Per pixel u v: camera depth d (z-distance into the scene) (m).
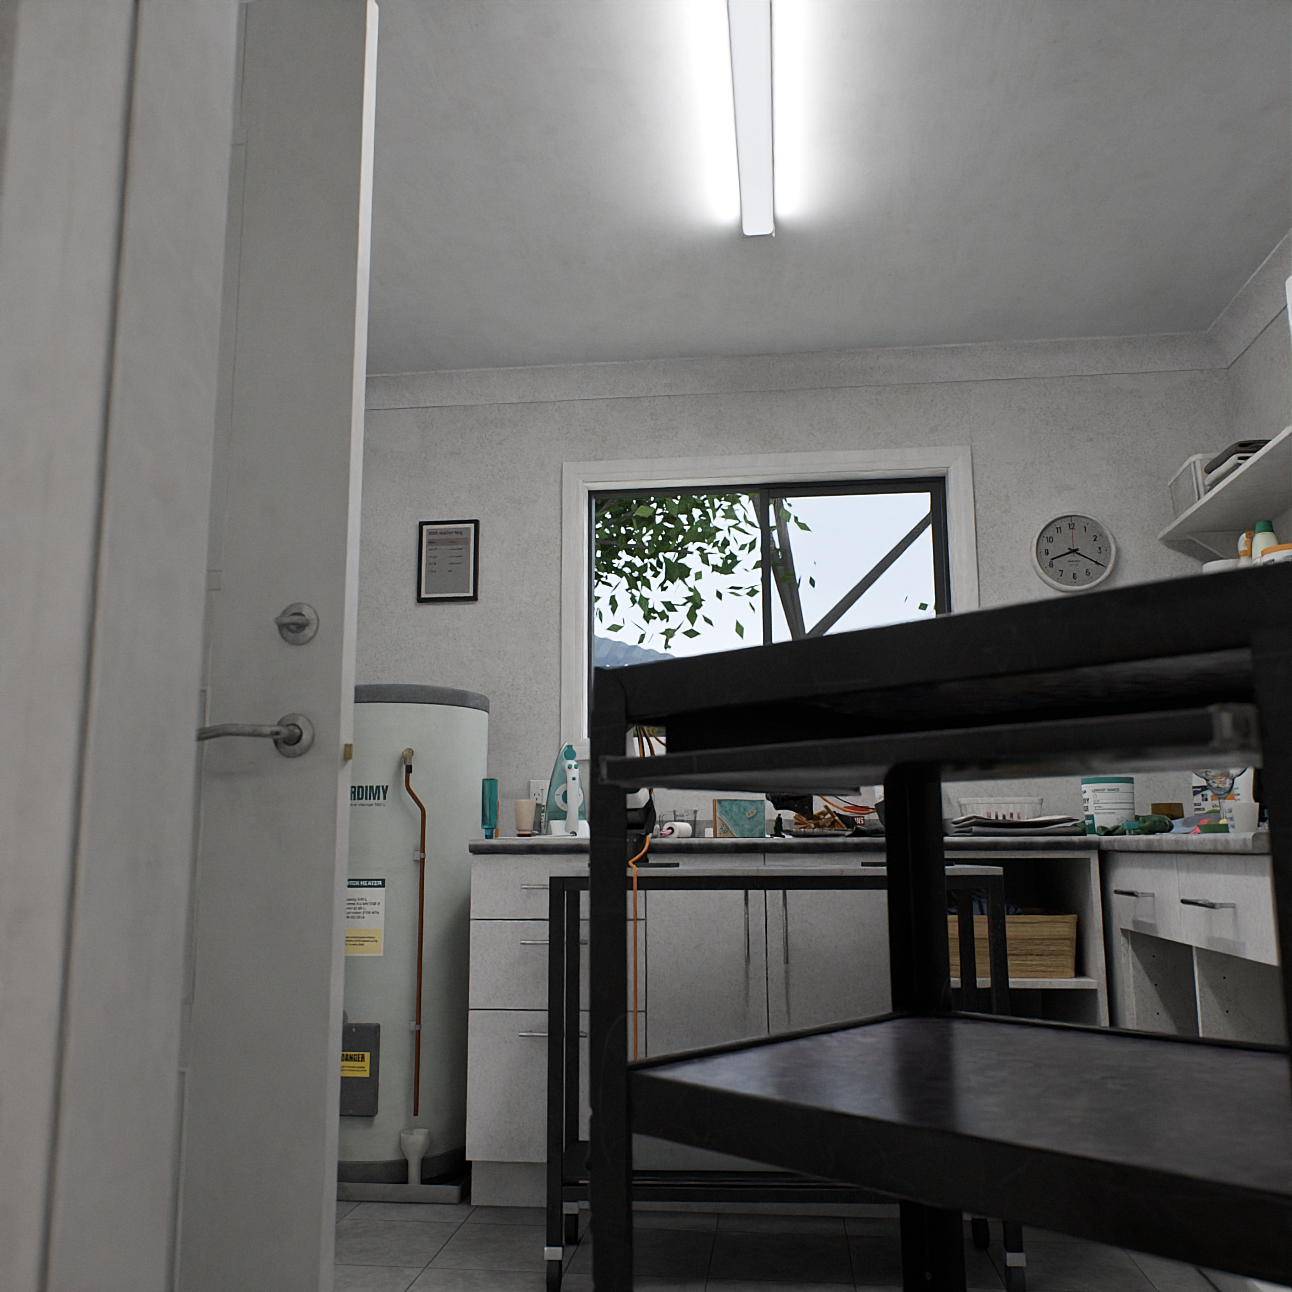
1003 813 3.420
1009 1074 1.097
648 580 7.432
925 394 3.743
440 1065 3.102
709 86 2.417
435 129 2.557
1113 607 0.801
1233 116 2.525
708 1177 2.368
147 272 0.694
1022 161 2.688
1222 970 2.279
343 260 1.544
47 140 0.672
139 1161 0.663
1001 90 2.434
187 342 0.740
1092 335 3.610
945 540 3.736
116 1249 0.639
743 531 6.586
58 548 0.636
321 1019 1.387
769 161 2.589
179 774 0.717
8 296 0.659
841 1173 0.903
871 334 3.596
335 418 1.509
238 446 1.523
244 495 1.511
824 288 3.297
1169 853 2.371
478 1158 2.869
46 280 0.658
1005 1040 1.286
